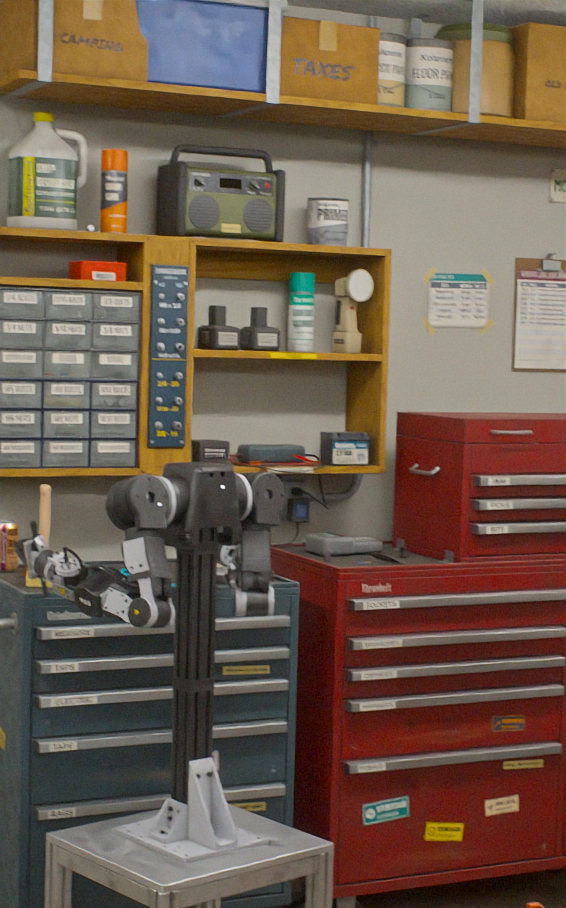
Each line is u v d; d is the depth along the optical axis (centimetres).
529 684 416.6
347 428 441.5
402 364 449.0
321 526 441.9
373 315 427.9
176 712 334.1
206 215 402.4
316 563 400.0
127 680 368.5
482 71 416.3
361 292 422.1
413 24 436.7
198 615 330.8
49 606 359.5
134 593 317.5
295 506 426.3
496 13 429.9
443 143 449.5
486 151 455.6
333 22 396.1
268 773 385.4
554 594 413.5
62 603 360.6
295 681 386.7
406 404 450.4
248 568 335.4
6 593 369.2
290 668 385.9
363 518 447.2
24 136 399.4
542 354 467.4
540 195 464.2
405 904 438.5
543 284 465.8
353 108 396.3
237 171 406.6
